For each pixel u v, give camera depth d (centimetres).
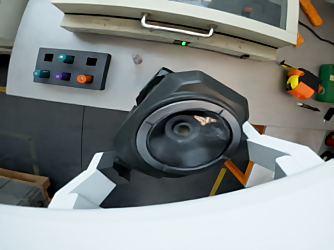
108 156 8.2
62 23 28.3
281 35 28.7
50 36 33.7
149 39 35.5
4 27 30.2
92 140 118.0
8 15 29.6
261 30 28.0
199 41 32.7
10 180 99.1
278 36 28.7
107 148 120.7
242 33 30.6
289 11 28.0
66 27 29.3
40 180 110.9
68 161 118.6
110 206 132.0
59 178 120.3
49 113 109.9
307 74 38.0
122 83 38.4
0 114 103.7
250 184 67.0
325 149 88.7
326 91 42.3
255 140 6.6
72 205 5.1
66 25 28.5
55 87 36.3
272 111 44.9
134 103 39.6
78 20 28.7
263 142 6.3
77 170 121.0
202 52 39.3
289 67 41.2
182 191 137.2
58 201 5.4
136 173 127.8
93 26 29.4
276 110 45.1
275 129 62.5
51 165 117.3
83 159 119.9
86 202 5.8
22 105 105.6
